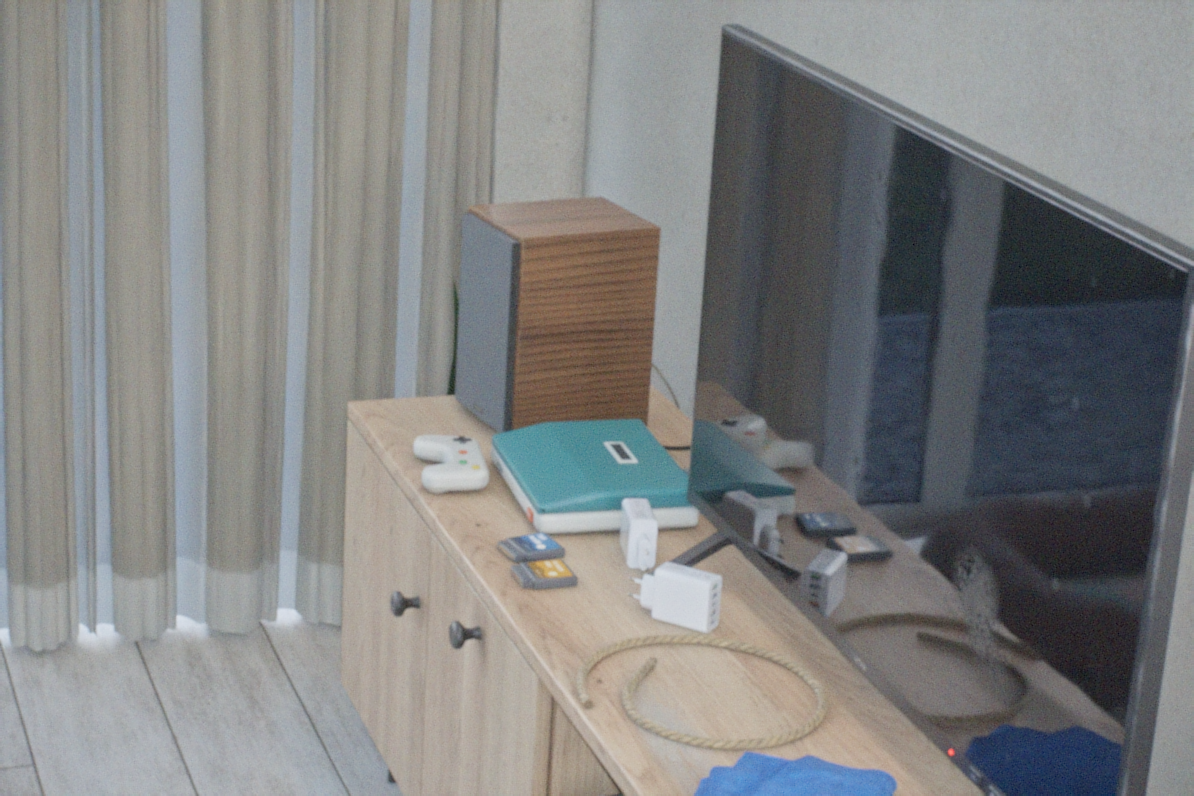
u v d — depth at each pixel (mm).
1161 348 1937
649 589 2726
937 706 2336
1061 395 2086
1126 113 2494
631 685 2540
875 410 2427
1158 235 1959
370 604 3301
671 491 2958
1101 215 2014
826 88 2493
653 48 3734
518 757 2703
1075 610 2084
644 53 3771
